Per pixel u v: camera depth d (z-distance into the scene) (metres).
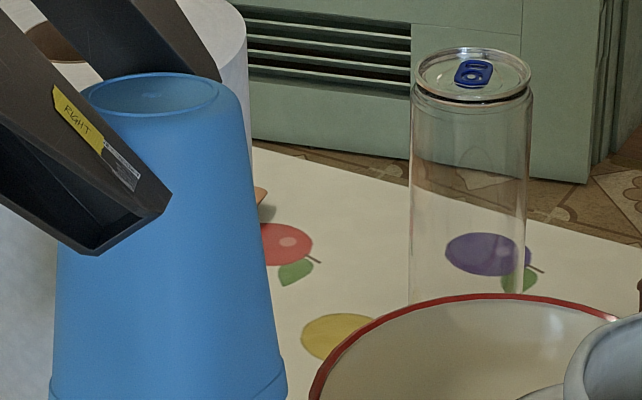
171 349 0.410
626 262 0.829
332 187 0.909
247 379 0.431
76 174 0.368
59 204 0.388
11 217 0.522
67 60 0.576
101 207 0.396
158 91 0.417
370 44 2.613
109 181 0.373
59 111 0.369
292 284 0.818
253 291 0.428
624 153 2.508
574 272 0.821
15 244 0.528
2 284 0.541
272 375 0.443
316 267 0.832
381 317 0.684
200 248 0.405
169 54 0.434
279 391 0.447
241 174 0.415
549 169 2.410
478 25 2.323
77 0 0.429
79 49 0.438
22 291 0.539
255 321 0.431
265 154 0.948
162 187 0.391
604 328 0.420
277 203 0.894
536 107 2.362
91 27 0.434
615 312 0.787
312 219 0.877
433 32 2.354
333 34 2.440
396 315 0.687
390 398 0.689
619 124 2.484
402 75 2.601
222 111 0.405
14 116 0.354
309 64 2.696
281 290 0.813
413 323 0.693
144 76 0.430
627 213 2.337
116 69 0.440
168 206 0.399
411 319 0.692
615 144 2.501
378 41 2.432
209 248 0.407
